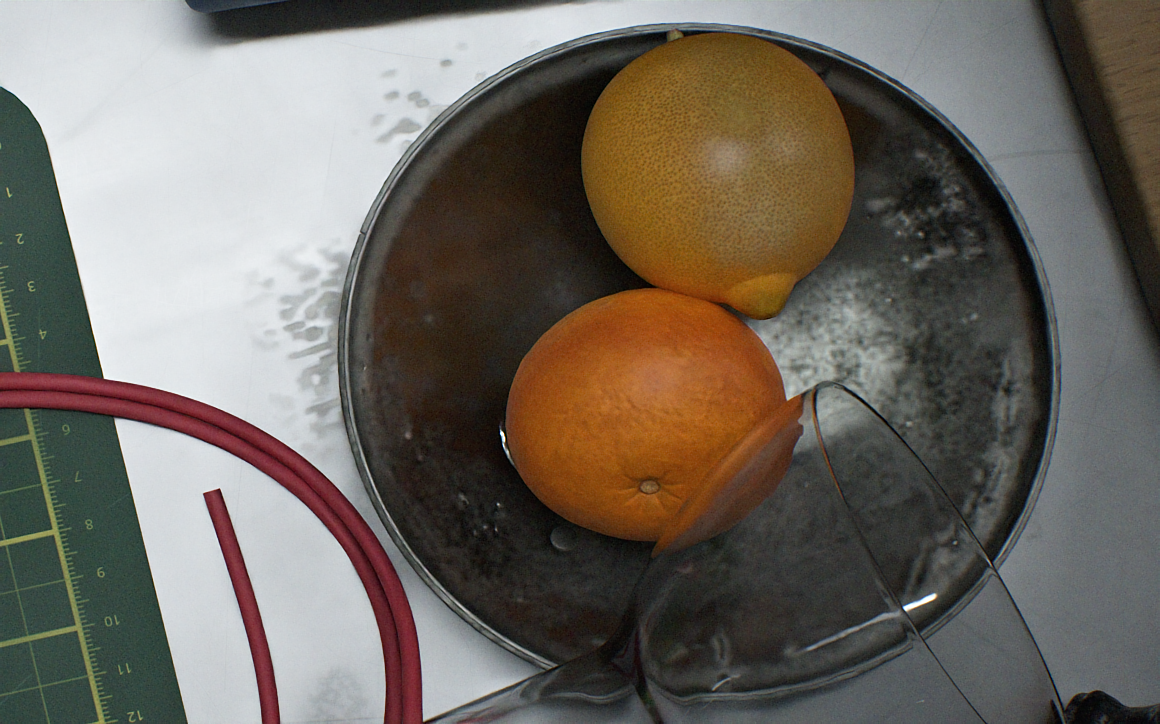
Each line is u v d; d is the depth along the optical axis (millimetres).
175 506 691
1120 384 694
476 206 682
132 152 696
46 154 693
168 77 697
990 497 672
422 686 689
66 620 686
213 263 694
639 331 633
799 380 692
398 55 698
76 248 694
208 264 694
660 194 629
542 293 691
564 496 649
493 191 683
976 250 677
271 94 697
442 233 681
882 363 688
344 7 698
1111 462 693
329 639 689
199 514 691
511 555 678
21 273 691
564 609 675
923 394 684
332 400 693
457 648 689
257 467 688
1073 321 695
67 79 697
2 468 688
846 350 690
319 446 692
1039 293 665
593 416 633
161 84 697
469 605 666
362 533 677
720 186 624
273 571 690
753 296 637
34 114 696
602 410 632
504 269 688
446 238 681
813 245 635
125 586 687
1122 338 695
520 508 683
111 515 688
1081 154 697
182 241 695
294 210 695
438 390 682
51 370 690
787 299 642
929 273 683
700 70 632
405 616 658
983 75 698
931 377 683
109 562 687
